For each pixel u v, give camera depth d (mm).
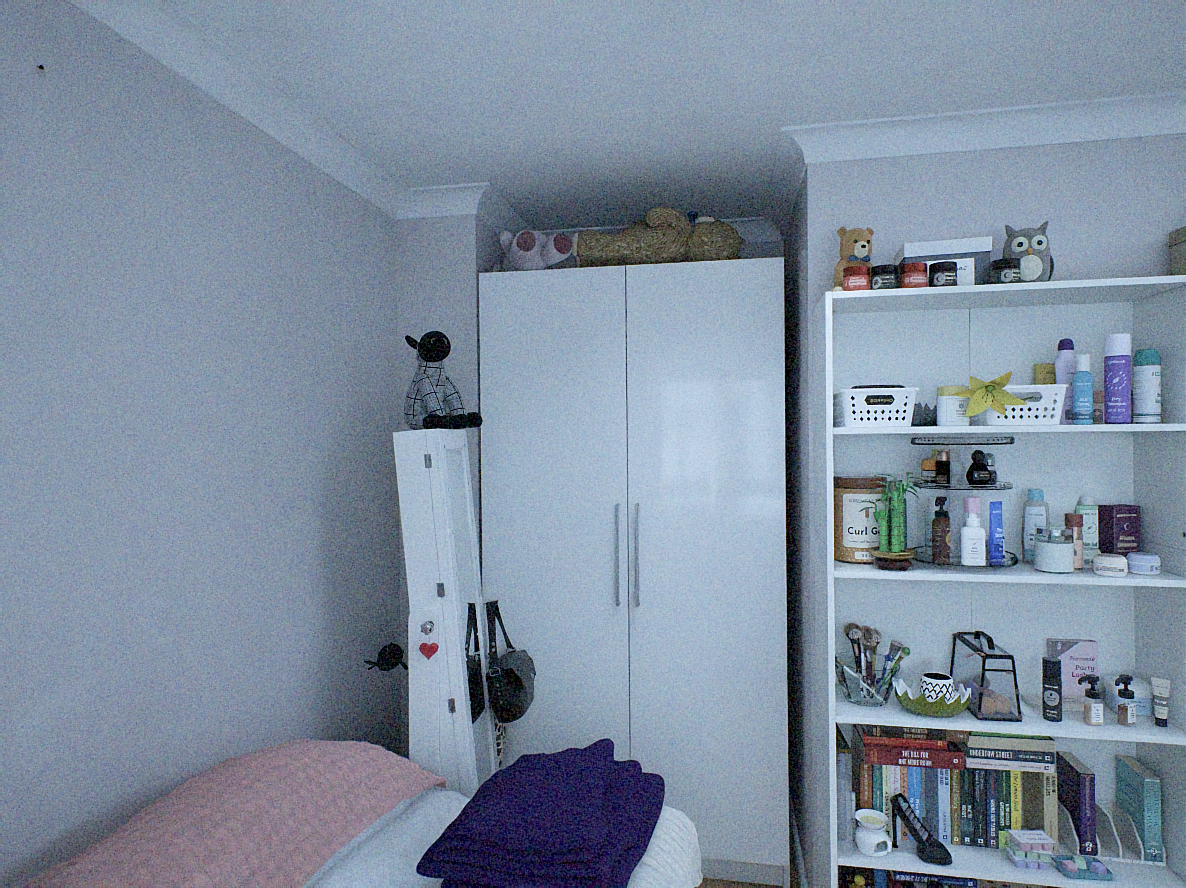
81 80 1329
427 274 2564
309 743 1564
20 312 1208
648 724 2416
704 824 2386
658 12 1481
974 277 1841
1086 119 1945
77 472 1310
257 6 1453
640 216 2835
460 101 1860
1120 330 1929
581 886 1250
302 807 1330
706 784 2384
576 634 2457
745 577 2356
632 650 2423
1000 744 1866
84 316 1327
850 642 2057
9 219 1192
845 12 1490
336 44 1591
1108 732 1722
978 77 1769
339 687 2185
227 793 1267
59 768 1274
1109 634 1941
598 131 2048
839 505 1951
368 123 1985
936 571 1813
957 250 1846
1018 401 1701
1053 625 1964
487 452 2507
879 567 1839
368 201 2387
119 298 1403
